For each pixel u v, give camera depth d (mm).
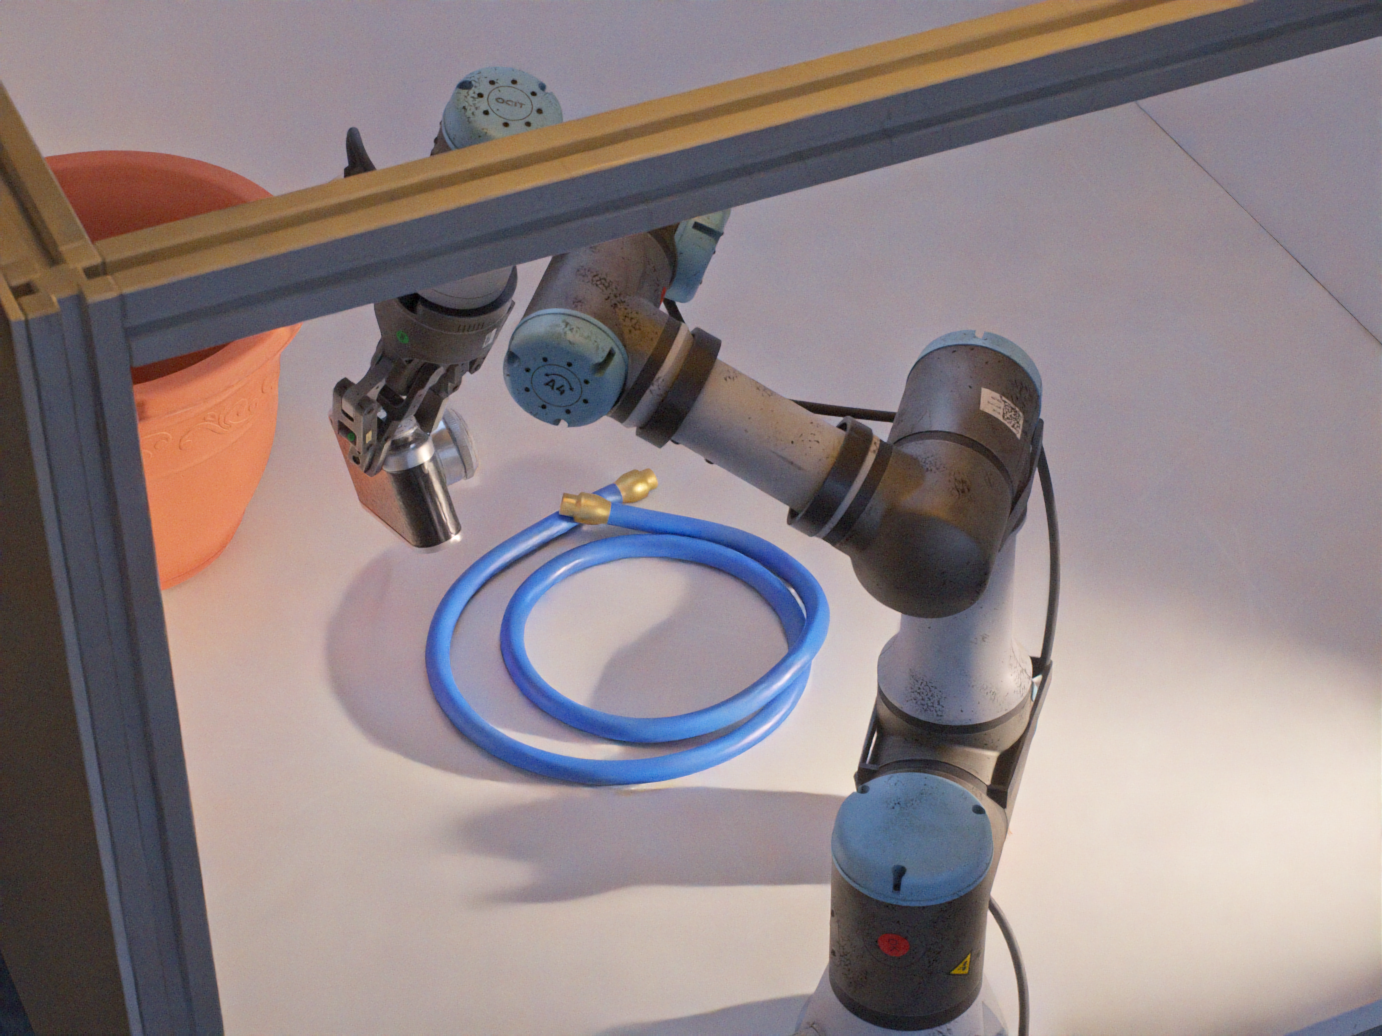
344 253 1419
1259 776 2240
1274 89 2635
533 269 2679
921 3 2780
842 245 2699
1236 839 2196
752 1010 2090
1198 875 2172
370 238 1420
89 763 1531
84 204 2410
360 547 2426
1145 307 2633
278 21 2534
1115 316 2625
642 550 2404
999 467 1827
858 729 2278
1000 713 1975
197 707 2301
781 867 2182
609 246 1799
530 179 1441
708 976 2111
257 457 2339
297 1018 2088
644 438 1793
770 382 2566
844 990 1975
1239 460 2490
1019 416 1862
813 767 2251
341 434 2002
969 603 1805
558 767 2234
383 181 1441
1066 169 2777
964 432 1827
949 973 1945
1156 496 2460
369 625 2362
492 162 1454
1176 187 2756
